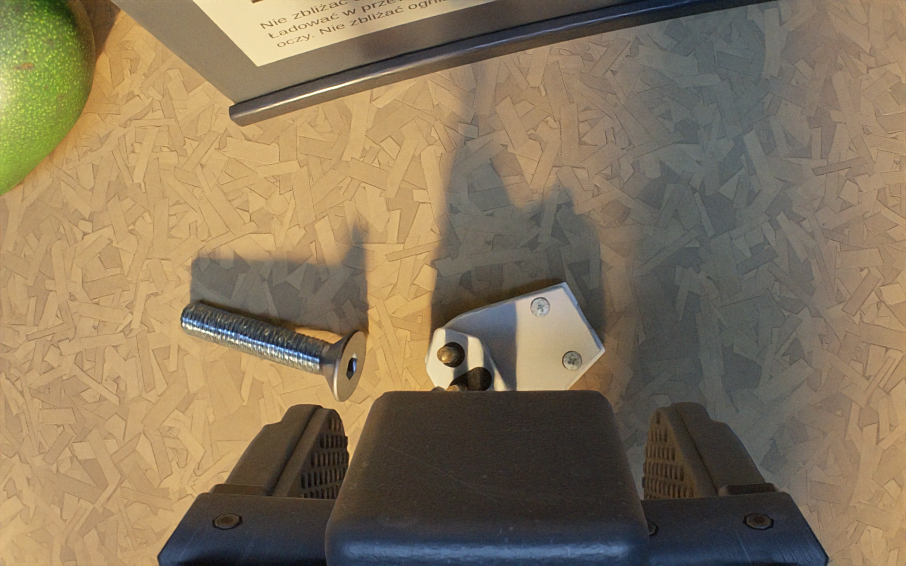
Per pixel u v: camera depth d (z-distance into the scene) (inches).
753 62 10.08
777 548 3.83
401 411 3.74
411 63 10.08
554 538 2.72
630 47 10.27
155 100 10.94
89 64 9.67
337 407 10.23
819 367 9.62
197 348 10.51
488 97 10.41
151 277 10.68
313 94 10.21
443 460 3.25
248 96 10.22
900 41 9.87
